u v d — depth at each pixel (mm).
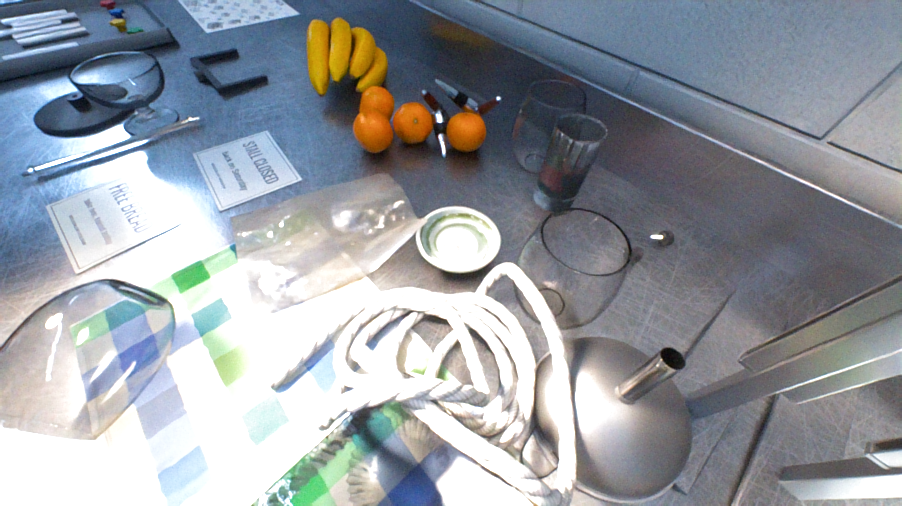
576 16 456
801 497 255
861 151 326
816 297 380
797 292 383
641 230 433
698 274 394
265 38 741
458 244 397
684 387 306
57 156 479
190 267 373
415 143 520
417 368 315
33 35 683
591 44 460
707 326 353
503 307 332
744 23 341
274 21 800
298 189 456
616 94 443
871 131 315
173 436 274
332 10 852
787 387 220
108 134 514
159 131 507
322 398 296
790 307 371
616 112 452
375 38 762
